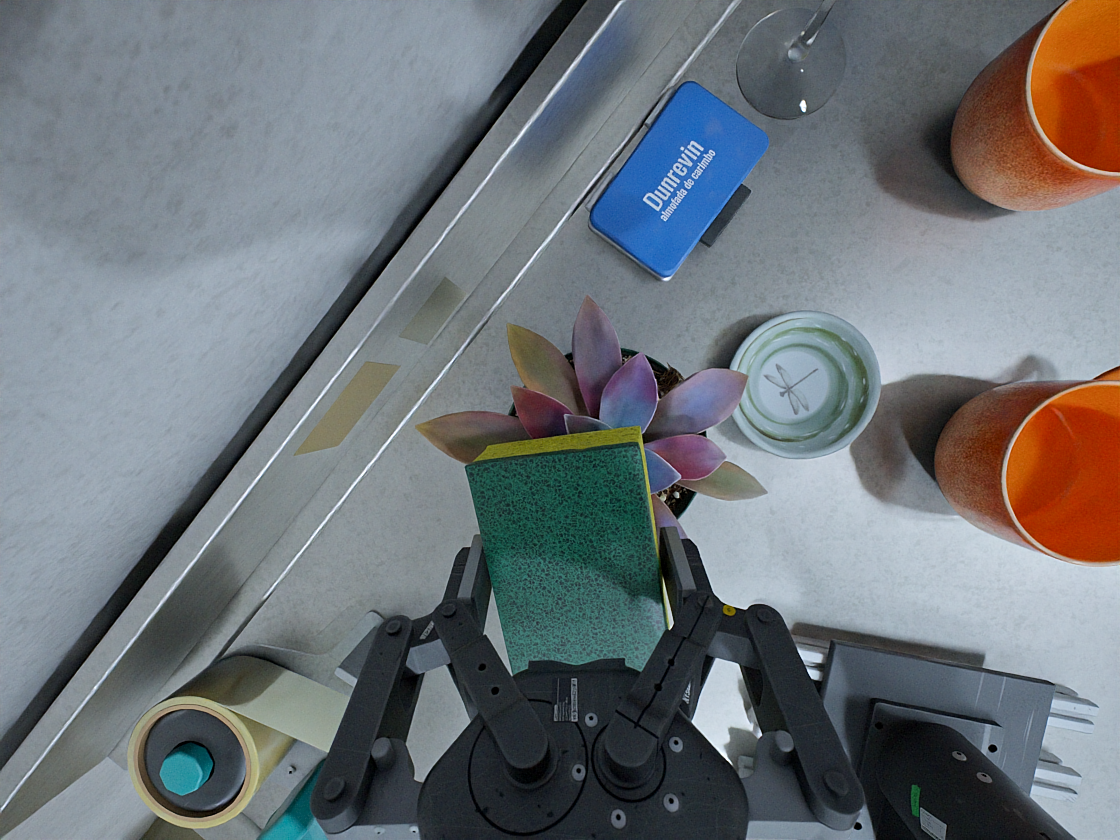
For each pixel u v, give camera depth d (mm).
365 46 169
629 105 313
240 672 335
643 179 302
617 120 314
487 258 305
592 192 322
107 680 269
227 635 355
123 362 176
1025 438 299
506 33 227
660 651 141
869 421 297
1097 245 303
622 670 143
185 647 340
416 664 164
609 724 121
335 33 156
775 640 147
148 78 123
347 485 342
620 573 180
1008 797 244
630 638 186
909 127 306
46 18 102
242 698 316
